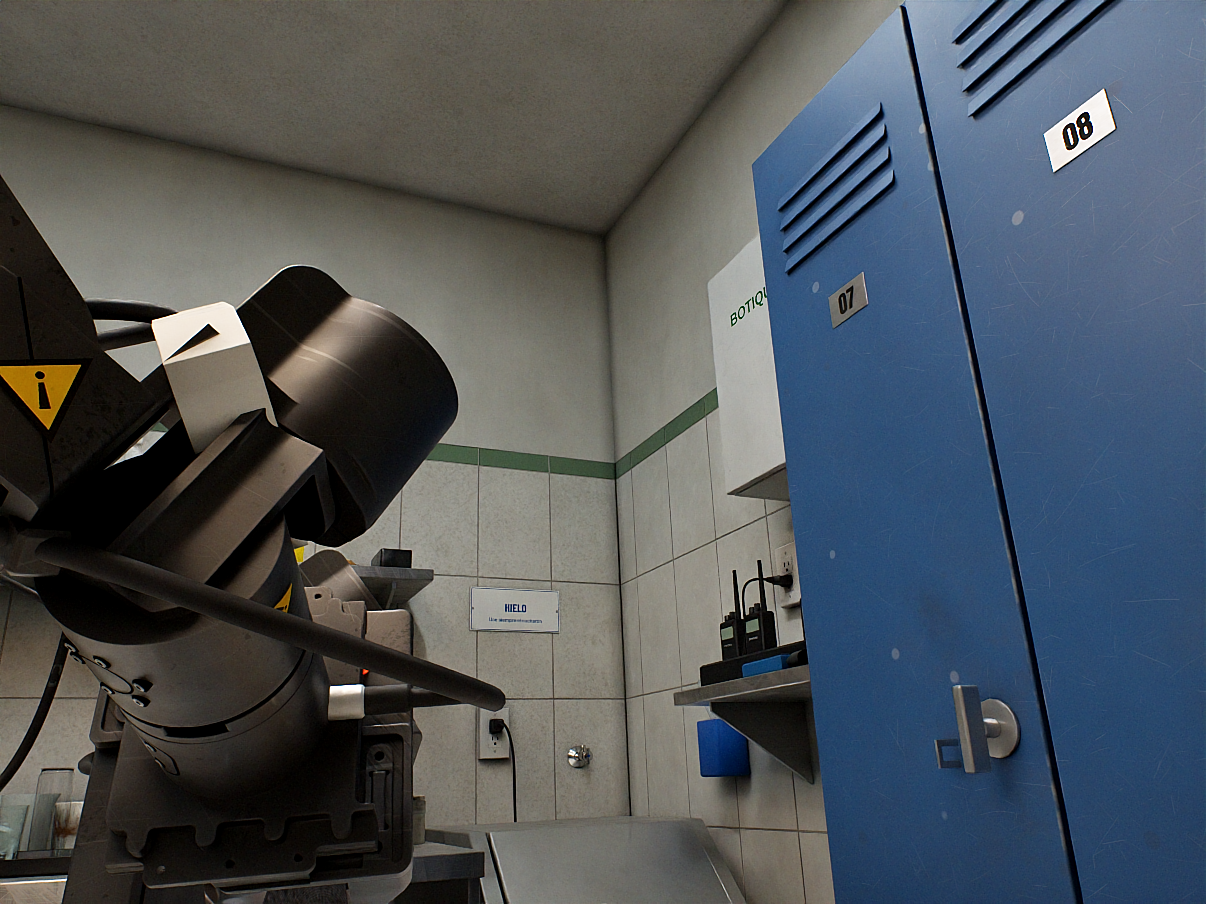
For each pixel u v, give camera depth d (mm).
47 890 1229
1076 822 677
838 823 919
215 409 229
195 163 2337
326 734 296
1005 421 781
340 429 246
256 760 265
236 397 231
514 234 2684
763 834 1742
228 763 259
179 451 231
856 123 1017
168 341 234
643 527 2359
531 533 2389
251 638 222
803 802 1644
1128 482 670
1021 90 803
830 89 1070
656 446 2341
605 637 2380
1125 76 708
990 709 757
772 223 1155
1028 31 797
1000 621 763
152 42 2019
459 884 1529
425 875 1435
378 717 326
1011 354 783
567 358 2618
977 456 805
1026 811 718
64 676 1847
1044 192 768
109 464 247
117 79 2118
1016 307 783
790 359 1086
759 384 1640
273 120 2273
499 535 2350
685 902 1641
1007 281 795
